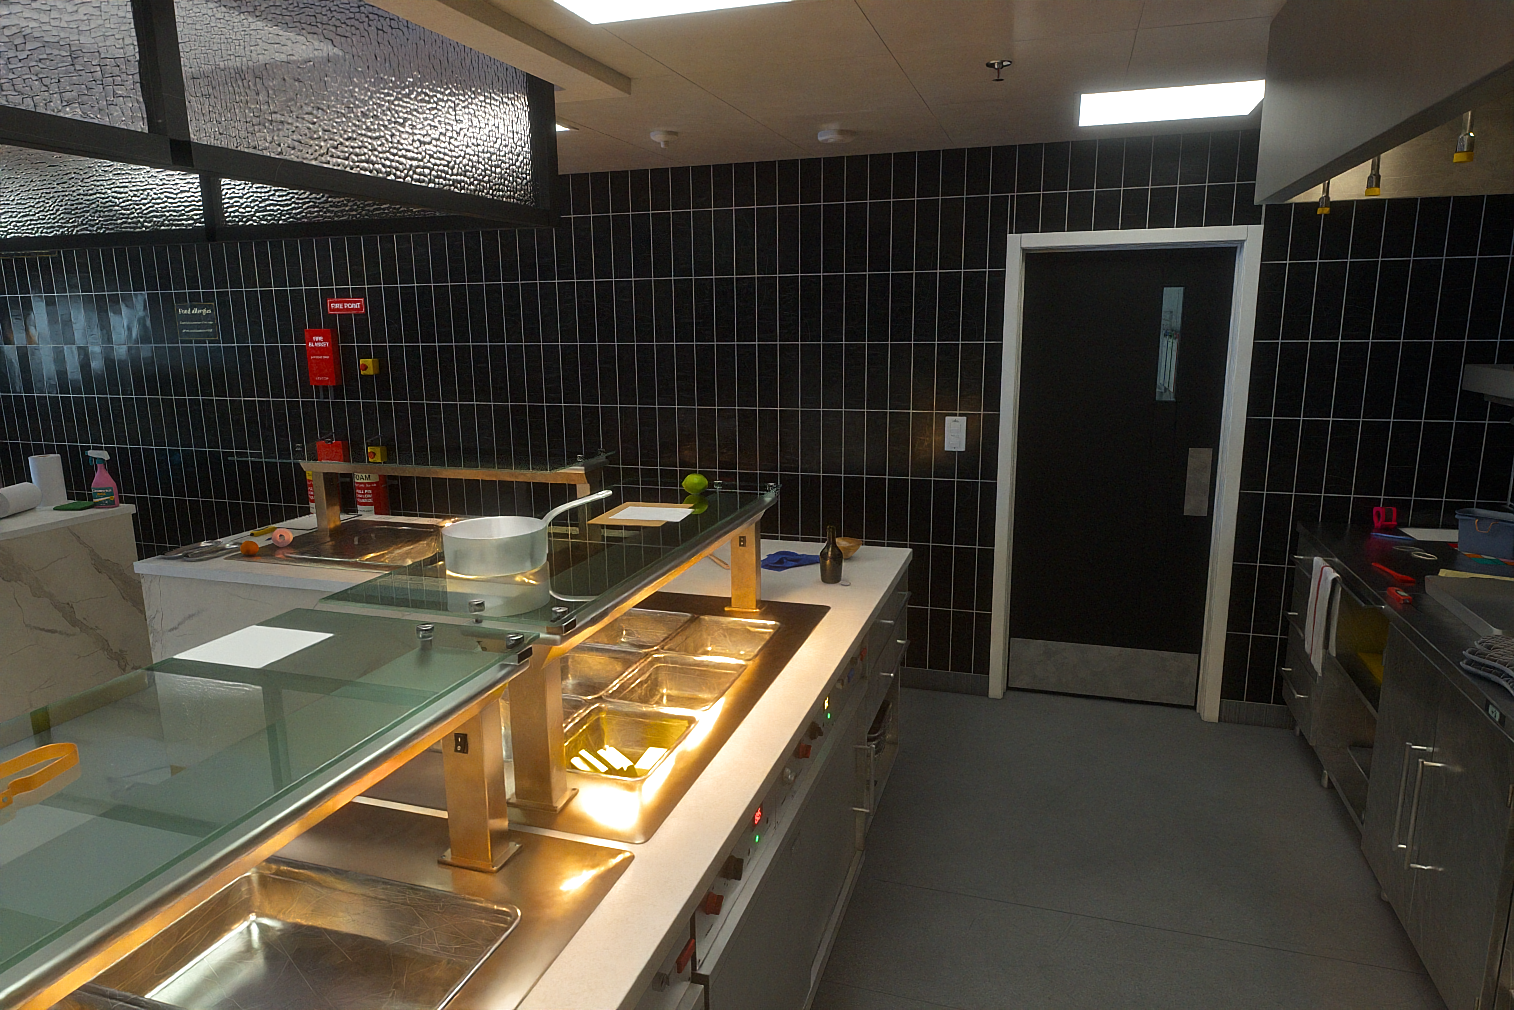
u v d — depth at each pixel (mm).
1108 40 2408
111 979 1317
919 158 4043
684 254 4452
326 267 5092
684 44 2392
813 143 3821
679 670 2411
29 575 4084
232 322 5362
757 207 4302
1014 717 4180
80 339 5748
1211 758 3776
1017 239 3971
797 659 2392
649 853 1540
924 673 4484
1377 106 1435
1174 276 3921
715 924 1658
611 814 1654
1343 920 2771
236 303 5327
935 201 4057
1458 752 2248
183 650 3484
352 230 2880
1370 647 3400
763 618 2704
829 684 2273
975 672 4405
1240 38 2407
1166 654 4222
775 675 2278
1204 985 2514
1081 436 4157
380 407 5159
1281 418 3807
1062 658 4370
